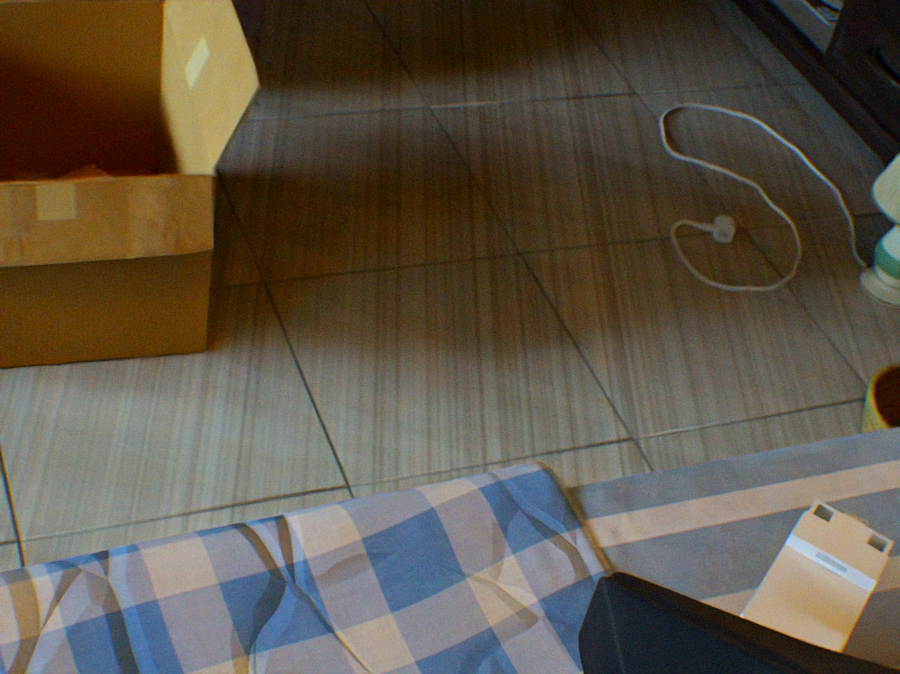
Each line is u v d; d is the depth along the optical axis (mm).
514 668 564
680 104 2660
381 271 2160
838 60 2626
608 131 2550
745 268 2316
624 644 142
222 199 2225
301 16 2671
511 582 596
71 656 535
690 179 2480
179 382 1920
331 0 2734
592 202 2381
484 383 2016
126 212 1743
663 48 2806
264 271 2117
